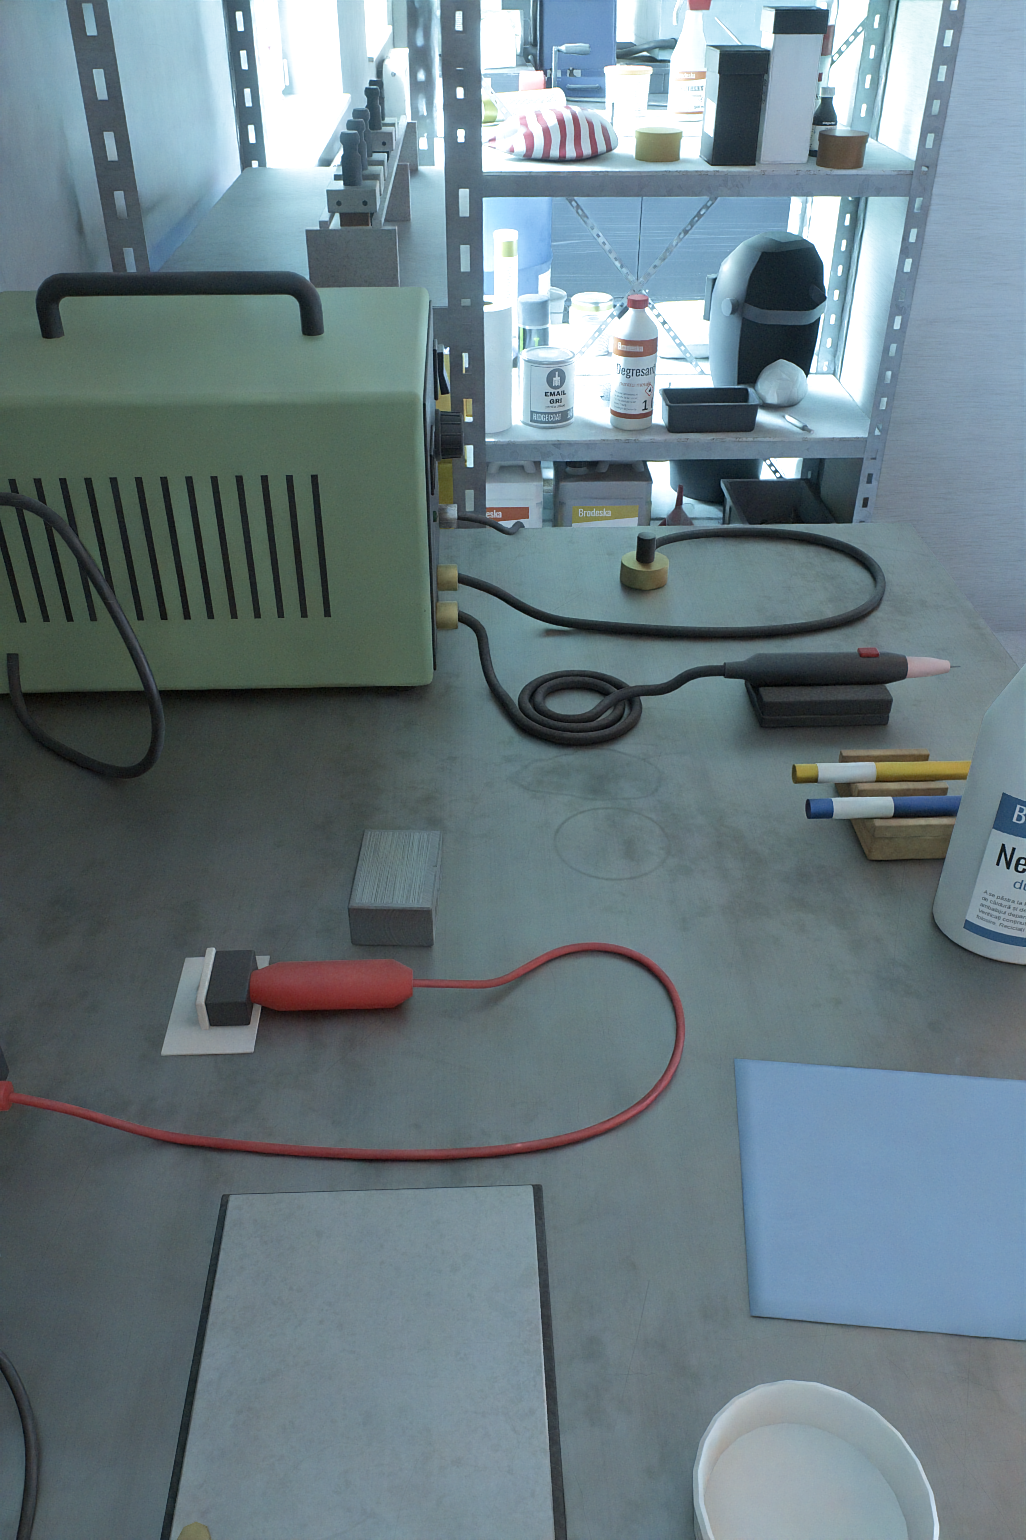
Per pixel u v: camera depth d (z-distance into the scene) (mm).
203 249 1411
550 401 2334
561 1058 525
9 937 586
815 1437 389
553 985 561
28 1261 444
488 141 2132
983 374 2286
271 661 745
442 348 843
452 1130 493
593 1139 490
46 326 734
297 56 3807
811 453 2350
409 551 707
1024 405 2323
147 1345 418
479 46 1072
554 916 600
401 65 5436
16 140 1000
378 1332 414
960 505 2438
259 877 623
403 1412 392
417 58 1937
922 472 2394
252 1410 392
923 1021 543
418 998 554
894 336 2223
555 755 715
